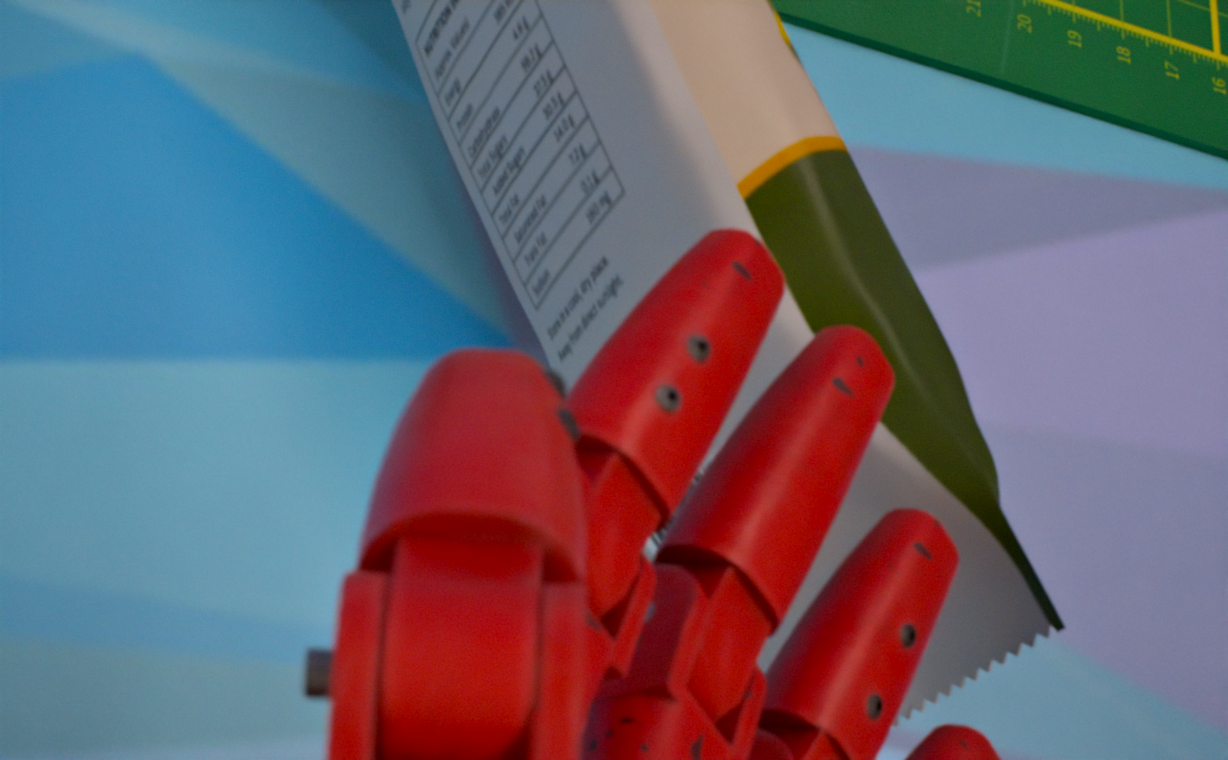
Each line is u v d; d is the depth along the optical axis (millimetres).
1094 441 415
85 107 369
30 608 334
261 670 343
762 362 319
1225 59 462
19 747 326
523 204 358
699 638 239
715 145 320
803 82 328
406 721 146
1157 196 444
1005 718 386
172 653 340
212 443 355
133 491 347
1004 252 425
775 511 249
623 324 242
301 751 341
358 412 366
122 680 335
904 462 308
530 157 352
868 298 315
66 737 329
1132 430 419
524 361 178
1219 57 461
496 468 160
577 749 144
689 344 238
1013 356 416
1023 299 422
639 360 237
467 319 379
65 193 362
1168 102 451
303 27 390
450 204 387
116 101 372
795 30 428
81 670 334
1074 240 432
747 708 244
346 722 144
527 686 145
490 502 156
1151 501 415
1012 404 412
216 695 339
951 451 307
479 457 161
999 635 312
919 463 307
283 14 390
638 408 234
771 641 353
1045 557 402
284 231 374
